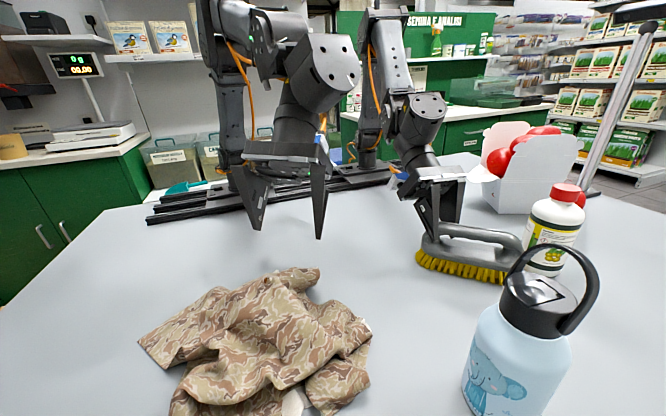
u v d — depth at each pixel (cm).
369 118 75.3
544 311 19.3
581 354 31.8
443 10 607.6
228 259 52.5
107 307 42.7
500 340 22.1
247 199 34.5
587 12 499.9
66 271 51.9
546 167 54.9
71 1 139.3
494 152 60.6
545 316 19.4
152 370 32.9
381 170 86.1
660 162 255.7
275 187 80.5
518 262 22.8
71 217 135.8
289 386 27.8
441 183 42.4
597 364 30.6
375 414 27.3
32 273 140.6
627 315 36.2
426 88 223.5
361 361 32.1
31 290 47.4
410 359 32.3
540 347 20.5
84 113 160.1
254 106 189.6
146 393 30.4
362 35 60.4
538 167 55.0
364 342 34.4
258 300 31.2
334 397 27.2
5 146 118.9
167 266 51.6
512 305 21.1
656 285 40.7
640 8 52.7
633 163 250.5
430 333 35.4
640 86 258.3
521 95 530.9
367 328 34.0
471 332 35.2
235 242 57.9
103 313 41.6
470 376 26.3
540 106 185.9
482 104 190.1
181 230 64.0
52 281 49.4
